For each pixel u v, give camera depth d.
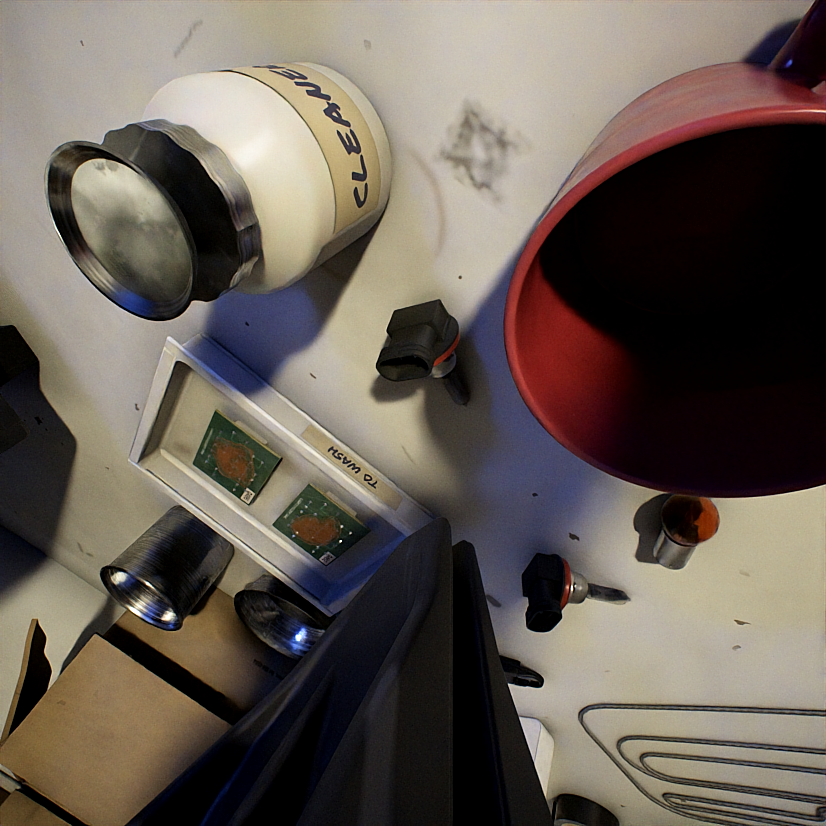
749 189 0.160
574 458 0.249
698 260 0.176
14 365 0.370
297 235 0.158
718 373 0.153
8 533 0.643
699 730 0.334
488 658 0.090
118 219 0.136
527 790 0.076
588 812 0.444
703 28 0.147
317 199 0.155
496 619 0.351
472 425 0.262
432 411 0.266
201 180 0.133
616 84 0.161
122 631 0.447
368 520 0.336
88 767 0.379
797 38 0.127
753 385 0.141
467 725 0.081
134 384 0.357
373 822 0.052
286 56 0.194
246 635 0.485
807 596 0.243
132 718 0.391
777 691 0.286
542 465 0.259
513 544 0.301
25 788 0.525
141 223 0.134
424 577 0.093
